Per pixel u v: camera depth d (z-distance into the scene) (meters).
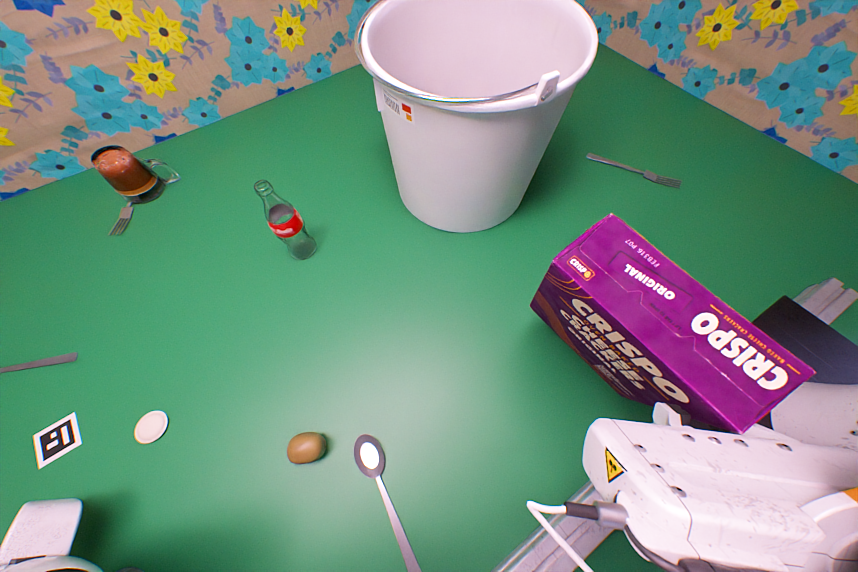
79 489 0.456
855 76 0.602
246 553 0.420
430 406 0.494
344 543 0.422
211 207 0.676
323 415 0.491
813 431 0.396
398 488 0.448
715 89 0.766
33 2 0.531
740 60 0.710
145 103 0.700
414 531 0.426
